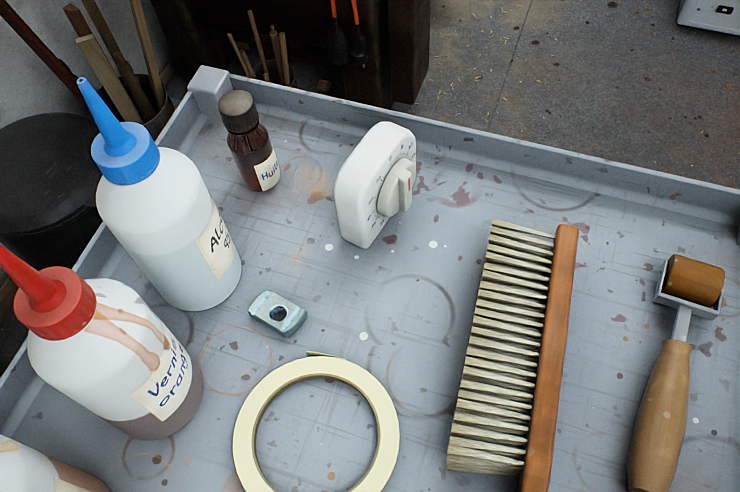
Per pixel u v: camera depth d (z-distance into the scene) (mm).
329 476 382
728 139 1472
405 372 412
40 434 404
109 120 312
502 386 380
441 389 405
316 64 1660
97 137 334
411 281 445
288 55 1668
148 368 332
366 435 393
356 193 403
